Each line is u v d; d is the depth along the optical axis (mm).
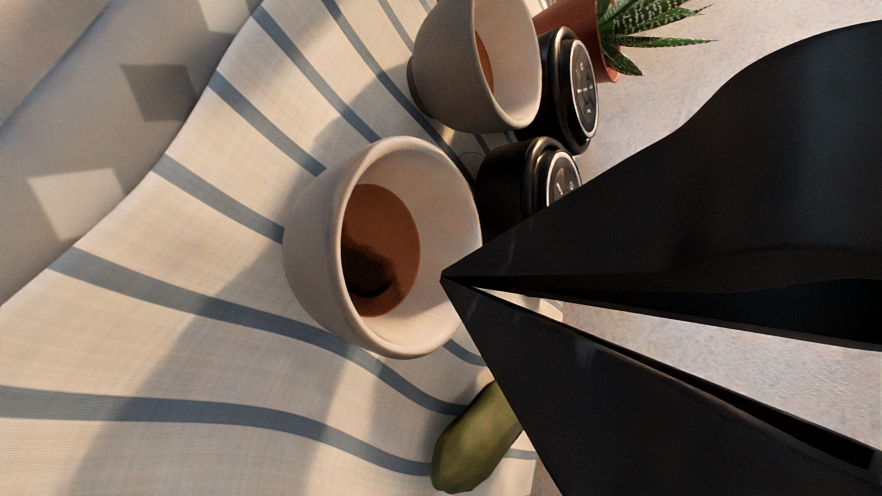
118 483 100
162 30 112
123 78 104
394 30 191
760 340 328
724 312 60
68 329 92
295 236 105
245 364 127
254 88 132
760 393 312
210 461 118
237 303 126
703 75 478
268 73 135
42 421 89
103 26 104
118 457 100
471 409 206
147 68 108
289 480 139
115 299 99
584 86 244
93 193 98
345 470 160
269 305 135
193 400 115
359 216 133
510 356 59
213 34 123
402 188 143
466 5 149
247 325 128
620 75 561
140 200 104
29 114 92
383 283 142
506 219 192
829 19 417
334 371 156
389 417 181
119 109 103
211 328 119
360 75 172
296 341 143
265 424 133
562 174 208
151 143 108
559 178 204
